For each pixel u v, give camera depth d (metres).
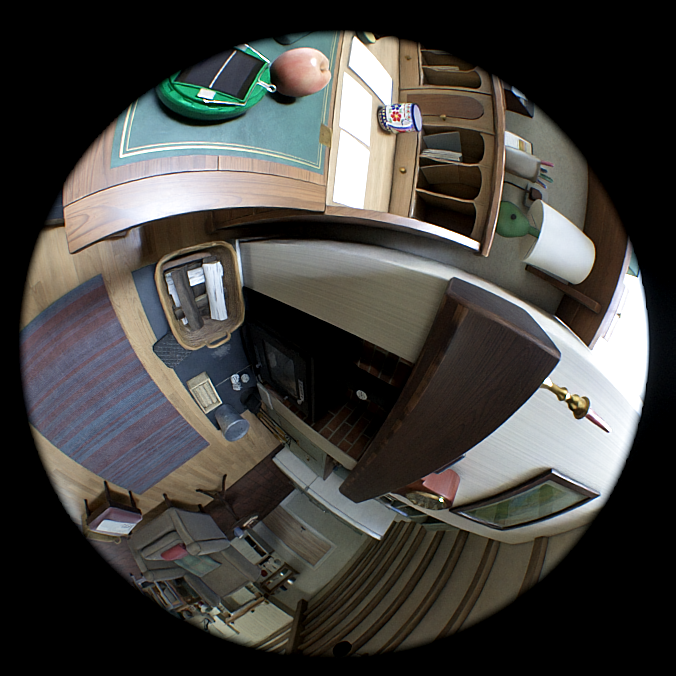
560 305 0.301
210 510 1.362
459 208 0.377
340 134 0.183
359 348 1.037
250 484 1.958
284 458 2.111
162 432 0.742
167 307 0.452
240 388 1.176
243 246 0.660
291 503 3.785
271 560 2.264
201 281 0.575
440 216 0.476
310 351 0.708
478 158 0.257
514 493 0.287
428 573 0.724
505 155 0.129
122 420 0.489
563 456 0.165
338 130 0.175
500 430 0.313
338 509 1.608
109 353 0.401
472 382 0.177
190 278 0.535
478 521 0.454
